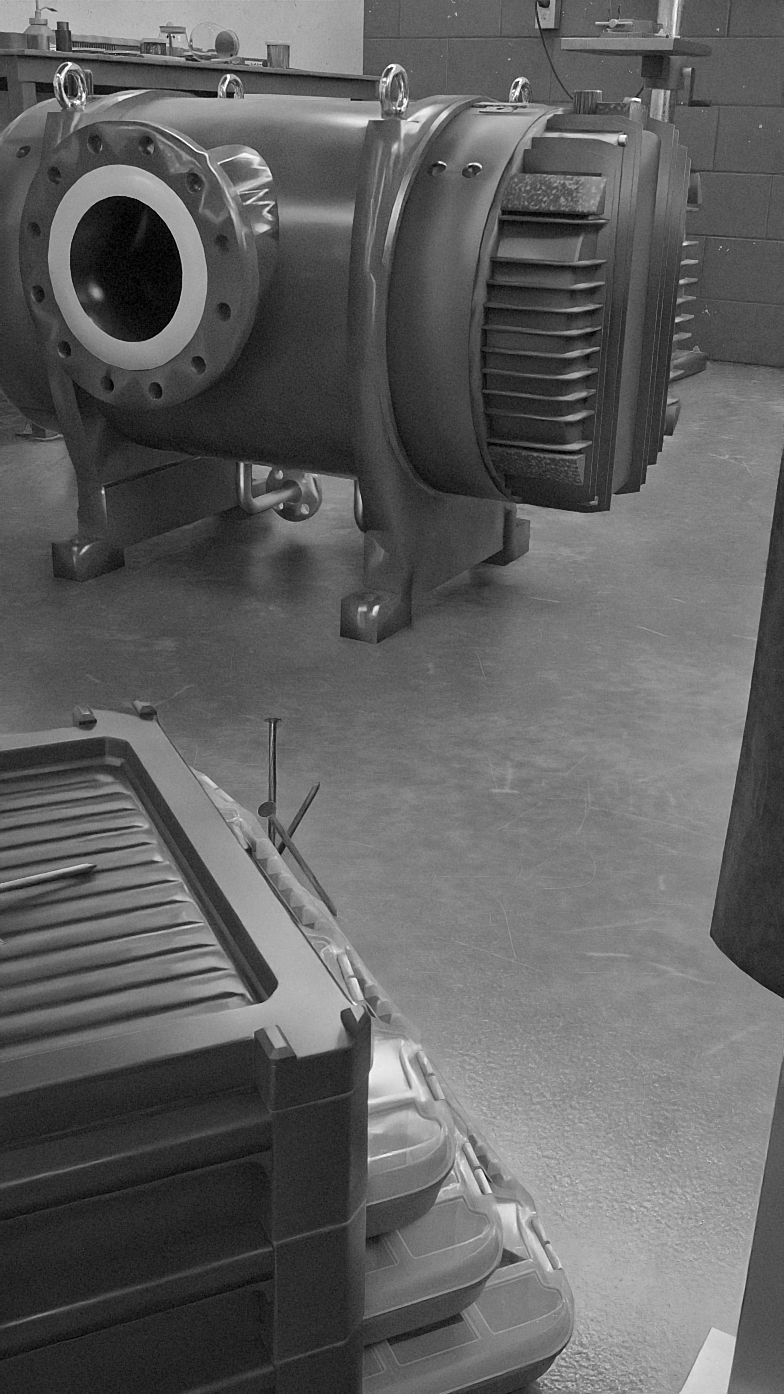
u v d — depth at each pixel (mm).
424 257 1883
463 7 4860
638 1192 1033
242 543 2585
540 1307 874
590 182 1807
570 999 1261
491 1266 783
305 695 1911
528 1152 1071
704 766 1731
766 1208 774
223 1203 669
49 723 1800
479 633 2162
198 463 2569
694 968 1313
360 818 1578
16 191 2197
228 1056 640
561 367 1859
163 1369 692
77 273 1954
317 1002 669
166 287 2119
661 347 2189
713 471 3235
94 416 2293
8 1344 621
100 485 2348
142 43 3936
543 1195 1028
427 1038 1202
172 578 2378
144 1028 673
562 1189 1034
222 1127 628
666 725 1847
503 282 1843
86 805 889
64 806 889
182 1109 638
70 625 2147
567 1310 855
